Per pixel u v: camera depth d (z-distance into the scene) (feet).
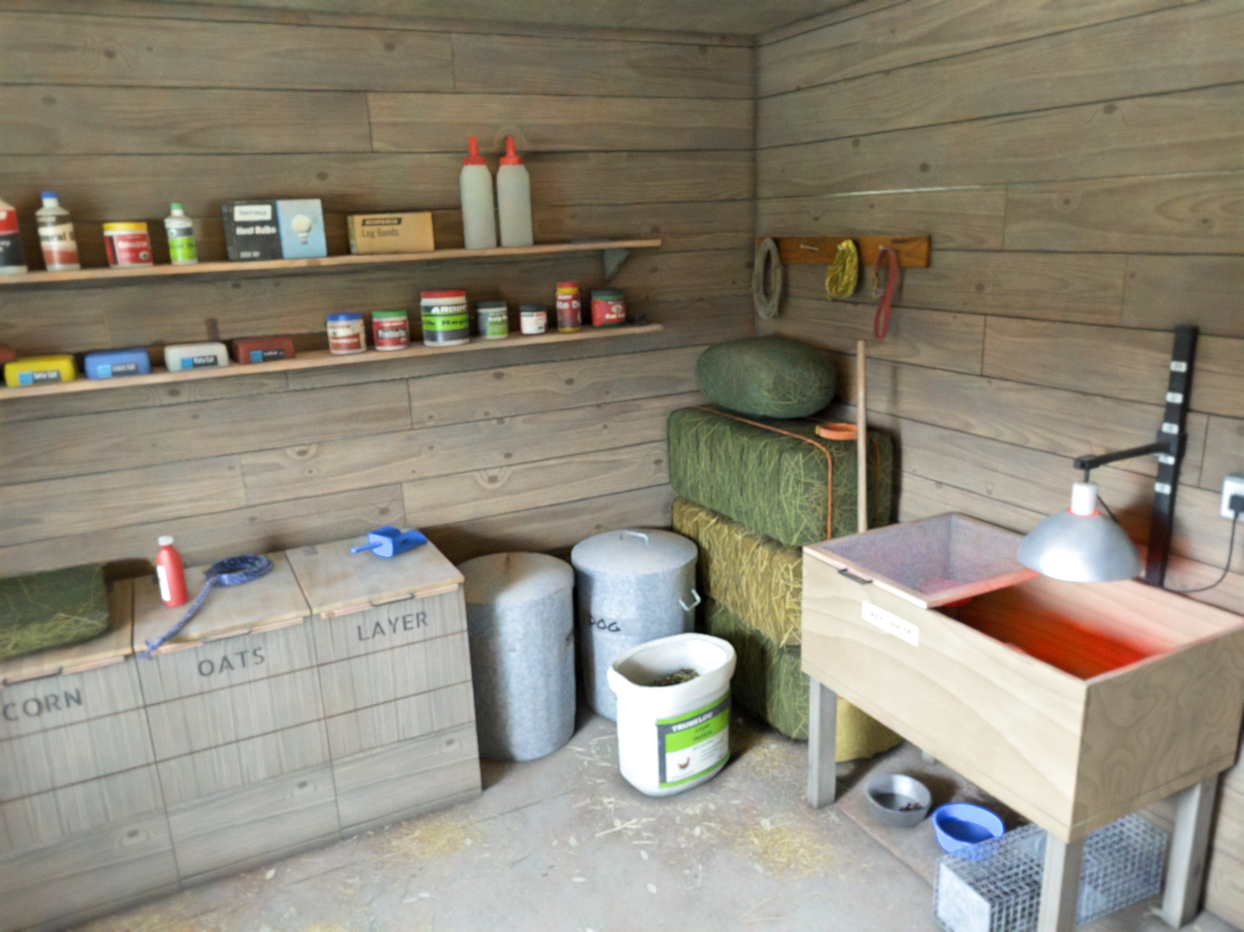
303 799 8.935
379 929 8.031
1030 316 8.487
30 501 9.011
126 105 8.632
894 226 9.828
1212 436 7.171
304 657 8.611
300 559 9.719
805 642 8.982
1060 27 7.777
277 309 9.627
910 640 7.635
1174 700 6.717
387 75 9.594
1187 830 7.453
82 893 8.194
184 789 8.386
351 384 10.157
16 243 8.062
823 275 10.979
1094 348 7.960
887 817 9.005
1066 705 6.336
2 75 8.167
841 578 8.326
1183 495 7.452
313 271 9.703
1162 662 6.532
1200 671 6.787
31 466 8.952
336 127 9.488
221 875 8.736
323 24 9.218
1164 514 7.521
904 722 7.865
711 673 9.500
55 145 8.456
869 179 10.046
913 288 9.725
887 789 9.494
